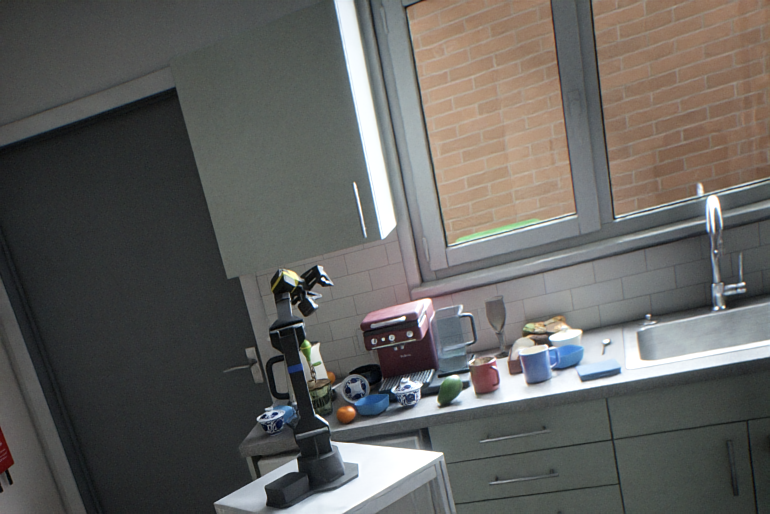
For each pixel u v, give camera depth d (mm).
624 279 3289
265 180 3216
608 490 3013
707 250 3183
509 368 3177
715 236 2928
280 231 3268
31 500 4217
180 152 3696
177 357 4051
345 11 3046
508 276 3368
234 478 4203
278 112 3117
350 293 3595
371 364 3532
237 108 3153
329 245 3234
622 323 3338
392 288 3539
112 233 3918
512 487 3105
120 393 4213
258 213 3267
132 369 4144
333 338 3687
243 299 3852
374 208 3141
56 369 4268
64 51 3588
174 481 4310
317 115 3083
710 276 3210
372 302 3583
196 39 3421
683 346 3207
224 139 3205
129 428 4272
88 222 3933
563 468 3028
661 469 2939
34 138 3797
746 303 3144
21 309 4145
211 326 3943
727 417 2823
